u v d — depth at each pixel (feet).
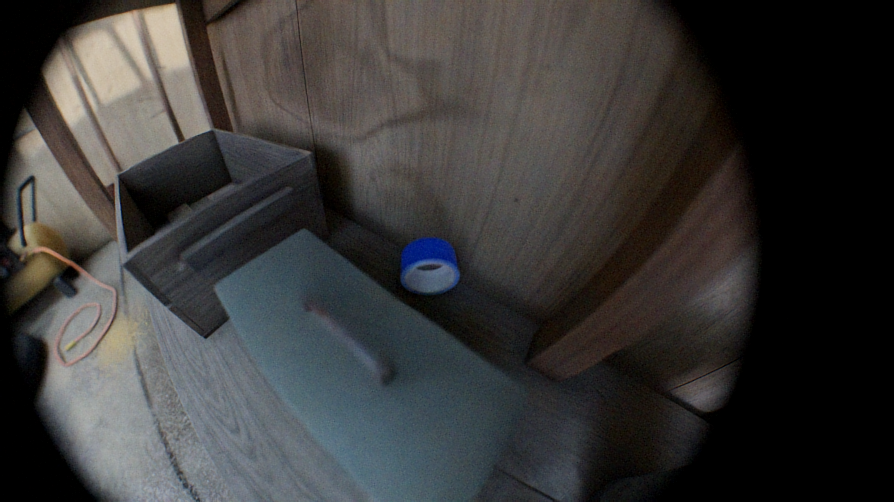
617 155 0.577
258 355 0.664
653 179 0.519
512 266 1.158
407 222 1.520
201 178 1.962
